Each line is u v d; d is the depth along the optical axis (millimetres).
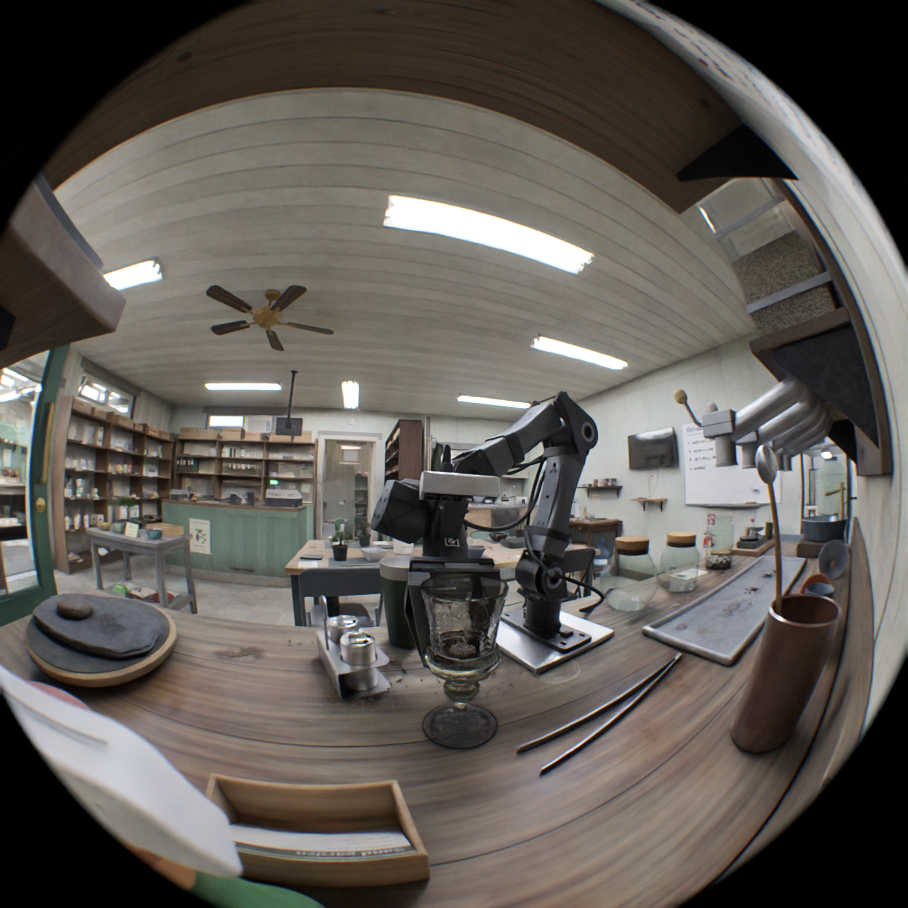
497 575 342
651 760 152
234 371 3286
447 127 750
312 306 2149
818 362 159
